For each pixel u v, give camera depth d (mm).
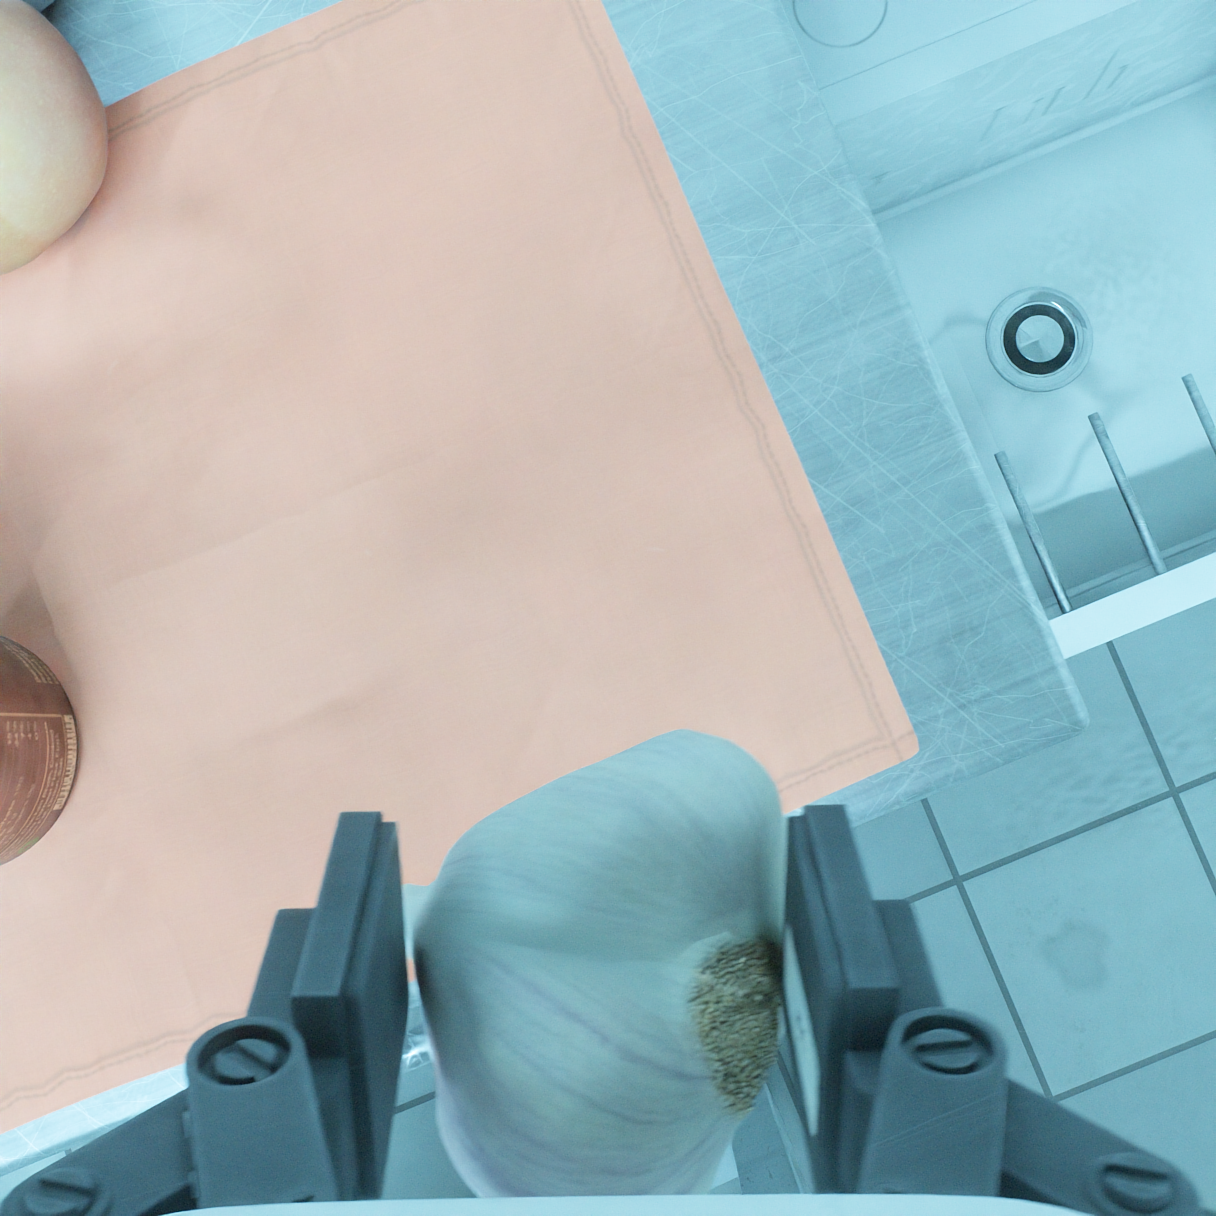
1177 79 1352
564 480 495
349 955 175
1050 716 485
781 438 493
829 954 175
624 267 499
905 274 1385
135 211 499
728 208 499
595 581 492
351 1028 171
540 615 492
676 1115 192
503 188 502
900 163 1270
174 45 509
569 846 196
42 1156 489
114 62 510
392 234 502
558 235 500
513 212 501
